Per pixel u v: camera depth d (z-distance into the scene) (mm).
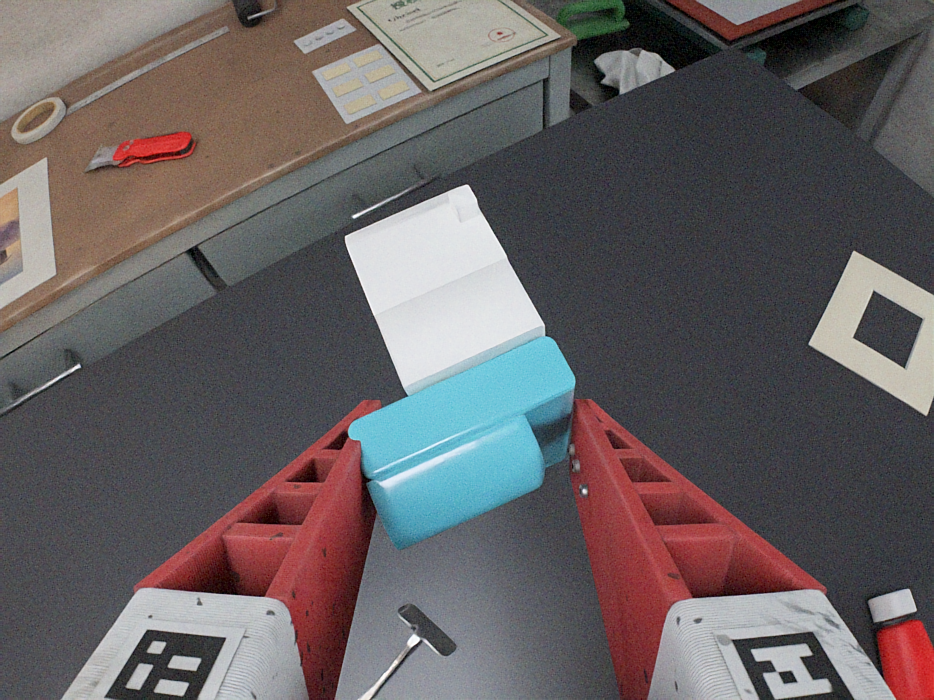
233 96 788
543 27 772
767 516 376
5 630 392
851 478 379
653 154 556
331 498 82
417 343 105
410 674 355
